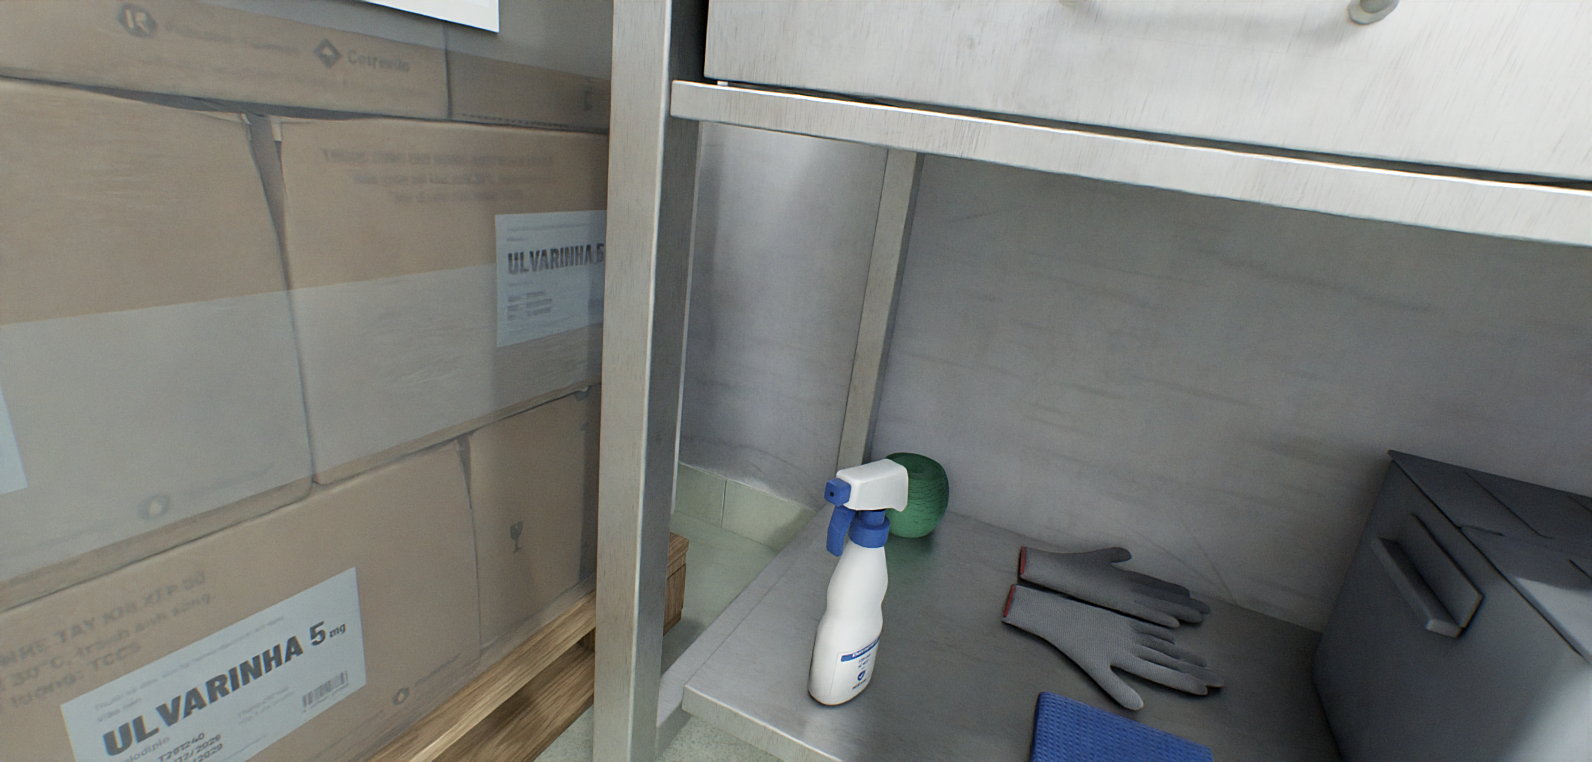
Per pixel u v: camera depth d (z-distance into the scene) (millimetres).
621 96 404
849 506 547
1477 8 252
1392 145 271
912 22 332
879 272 921
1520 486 653
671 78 394
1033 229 898
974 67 326
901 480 585
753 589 809
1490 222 265
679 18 386
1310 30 272
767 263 1073
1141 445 915
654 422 474
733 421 1182
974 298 954
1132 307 874
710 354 1164
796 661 680
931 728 623
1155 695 702
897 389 1040
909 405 1039
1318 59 273
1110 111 307
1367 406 798
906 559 876
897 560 871
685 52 399
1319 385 812
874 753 589
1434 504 598
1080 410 936
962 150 338
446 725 626
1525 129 255
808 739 594
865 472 557
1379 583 657
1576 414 726
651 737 603
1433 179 269
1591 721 415
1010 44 317
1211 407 867
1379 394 790
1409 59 262
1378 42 265
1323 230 770
